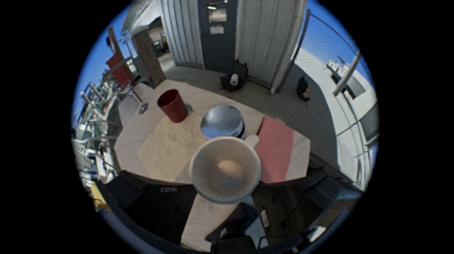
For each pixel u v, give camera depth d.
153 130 0.278
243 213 0.155
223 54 1.487
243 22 0.749
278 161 0.224
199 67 2.069
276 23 0.543
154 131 0.276
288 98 1.581
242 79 1.533
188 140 0.265
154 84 0.431
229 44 1.236
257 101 1.482
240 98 1.504
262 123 0.290
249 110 0.323
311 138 1.133
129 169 0.189
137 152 0.229
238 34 0.985
